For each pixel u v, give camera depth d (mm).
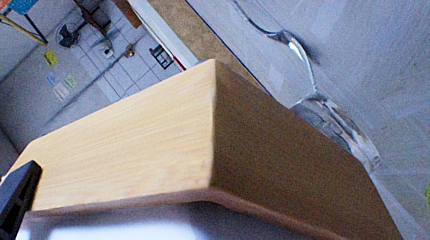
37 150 145
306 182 88
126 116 102
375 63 251
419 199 371
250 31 459
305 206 82
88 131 117
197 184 64
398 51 218
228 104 79
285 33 347
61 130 138
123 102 110
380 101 287
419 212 401
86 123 123
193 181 65
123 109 107
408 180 359
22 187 116
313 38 310
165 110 88
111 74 3778
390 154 350
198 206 75
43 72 3978
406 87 239
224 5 476
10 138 4031
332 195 96
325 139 114
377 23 216
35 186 122
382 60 241
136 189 76
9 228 107
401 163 342
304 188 86
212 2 519
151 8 855
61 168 115
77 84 3867
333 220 89
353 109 348
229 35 578
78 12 3902
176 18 839
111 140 100
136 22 1238
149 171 77
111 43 3719
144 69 3679
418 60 208
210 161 65
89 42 3849
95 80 3785
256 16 397
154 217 80
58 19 3893
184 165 69
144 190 74
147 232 78
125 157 88
